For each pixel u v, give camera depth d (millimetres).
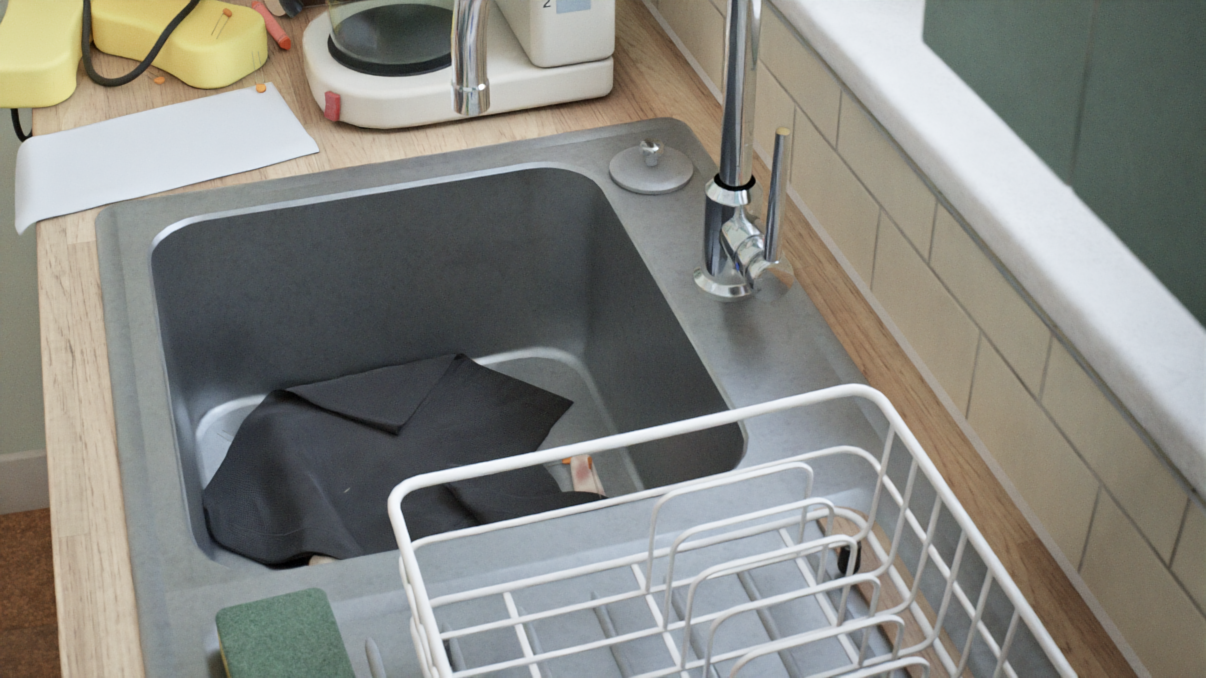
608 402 1349
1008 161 992
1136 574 857
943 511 980
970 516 980
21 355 2228
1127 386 818
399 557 977
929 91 1071
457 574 963
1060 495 936
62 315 1206
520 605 947
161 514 1016
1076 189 333
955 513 832
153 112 1457
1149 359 817
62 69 1472
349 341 1384
